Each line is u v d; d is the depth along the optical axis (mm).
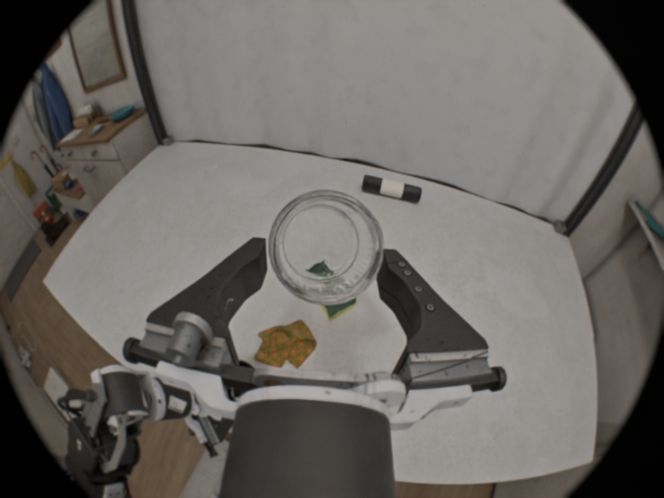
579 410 322
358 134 760
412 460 329
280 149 976
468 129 616
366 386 73
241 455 52
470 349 97
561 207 652
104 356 1037
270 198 706
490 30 370
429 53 481
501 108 518
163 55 619
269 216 663
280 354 446
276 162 816
